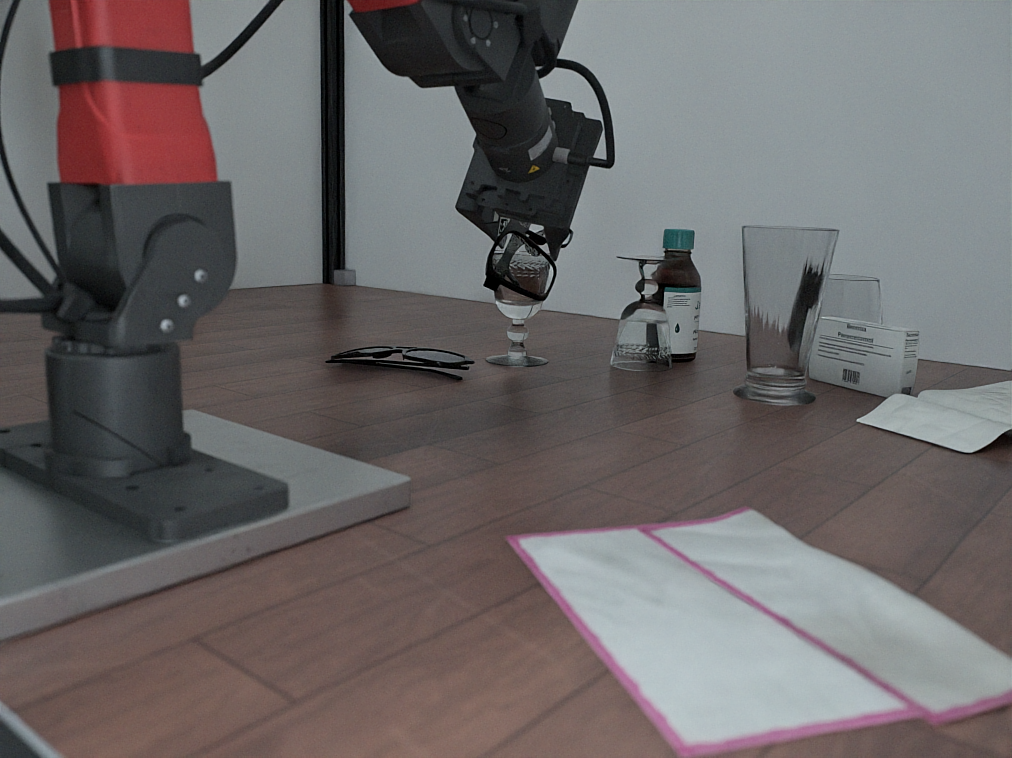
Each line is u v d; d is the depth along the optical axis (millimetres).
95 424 428
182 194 432
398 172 1511
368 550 424
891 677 321
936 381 895
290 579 390
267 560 409
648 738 284
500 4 539
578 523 469
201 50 1381
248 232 1495
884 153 1019
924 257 1008
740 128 1123
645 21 1185
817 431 679
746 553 431
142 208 418
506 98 606
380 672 317
